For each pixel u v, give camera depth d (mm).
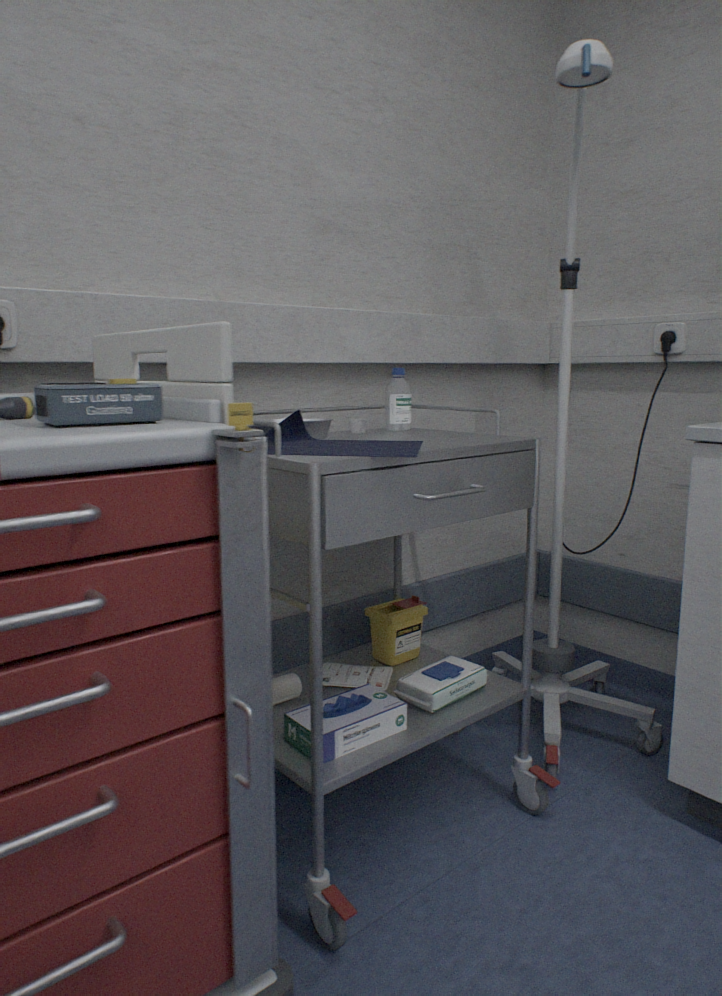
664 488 2096
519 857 1491
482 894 1387
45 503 702
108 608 757
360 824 1602
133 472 763
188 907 869
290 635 1786
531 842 1538
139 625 783
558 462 1888
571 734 1991
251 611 858
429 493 1314
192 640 828
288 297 1690
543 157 2235
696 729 1526
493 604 2307
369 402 1893
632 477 2169
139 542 771
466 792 1721
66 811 755
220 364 876
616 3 2055
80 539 729
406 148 1869
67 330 1315
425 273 1968
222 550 822
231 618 841
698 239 1949
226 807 887
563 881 1421
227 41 1514
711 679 1490
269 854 922
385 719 1388
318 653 1193
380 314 1798
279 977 964
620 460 2194
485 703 1537
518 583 2381
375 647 1758
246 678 865
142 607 782
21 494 687
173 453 778
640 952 1247
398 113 1838
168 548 806
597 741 1953
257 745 888
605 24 2086
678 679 1545
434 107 1915
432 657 1783
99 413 814
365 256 1825
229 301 1523
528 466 1500
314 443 1429
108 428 789
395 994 1166
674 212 1991
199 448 798
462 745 1936
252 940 921
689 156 1945
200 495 812
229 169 1552
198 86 1485
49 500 705
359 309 1833
